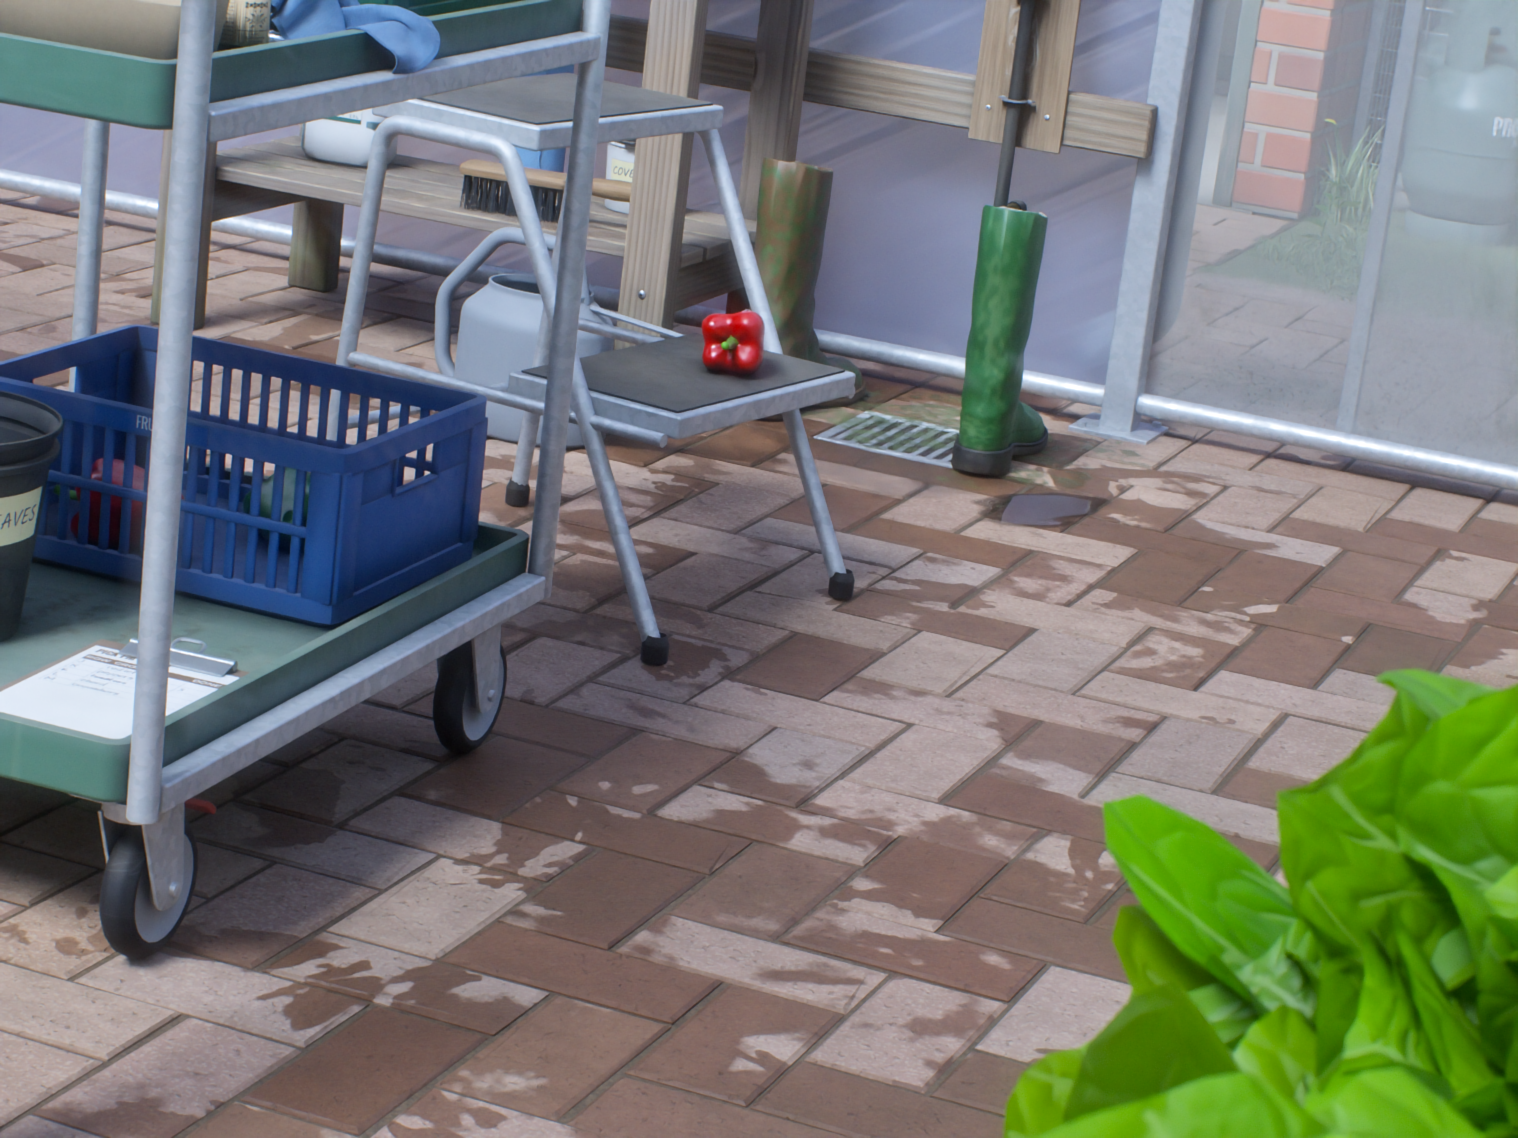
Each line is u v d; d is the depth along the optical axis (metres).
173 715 2.741
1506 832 0.710
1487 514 4.825
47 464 2.921
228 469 3.475
